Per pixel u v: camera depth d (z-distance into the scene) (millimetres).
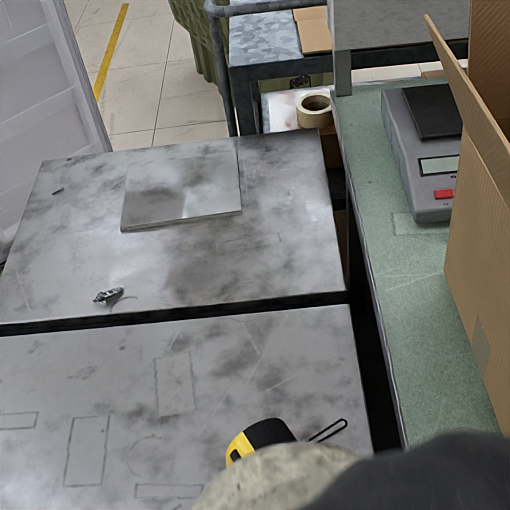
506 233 551
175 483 706
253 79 1179
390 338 733
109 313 904
